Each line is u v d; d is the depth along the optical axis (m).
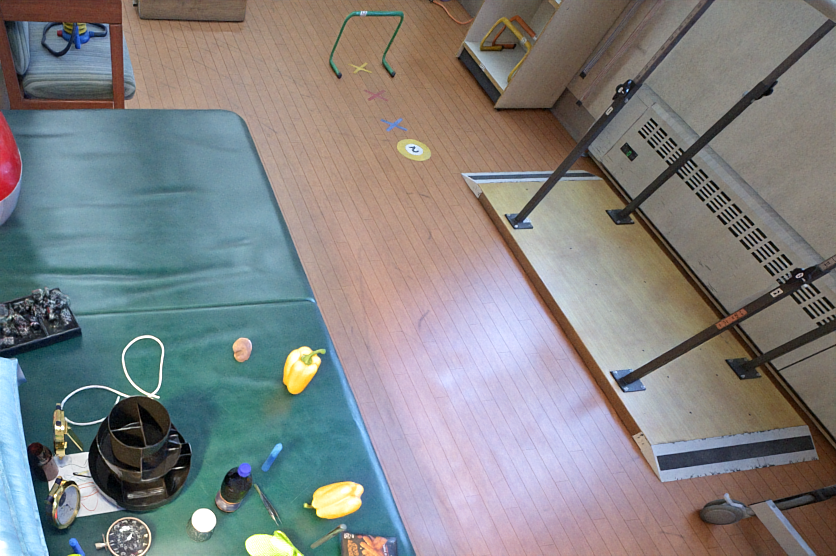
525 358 1.759
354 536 0.803
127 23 2.527
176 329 1.006
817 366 1.683
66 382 0.923
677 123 1.982
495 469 1.541
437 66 2.626
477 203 2.132
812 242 1.692
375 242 1.960
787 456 1.659
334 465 0.899
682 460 1.597
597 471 1.573
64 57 1.474
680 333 1.833
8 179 0.947
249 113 2.273
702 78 1.921
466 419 1.616
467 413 1.628
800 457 1.666
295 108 2.326
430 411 1.617
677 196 2.008
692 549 1.480
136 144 1.258
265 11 2.720
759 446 1.648
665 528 1.504
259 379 0.971
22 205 1.122
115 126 1.281
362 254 1.922
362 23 2.762
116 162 1.220
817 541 1.533
